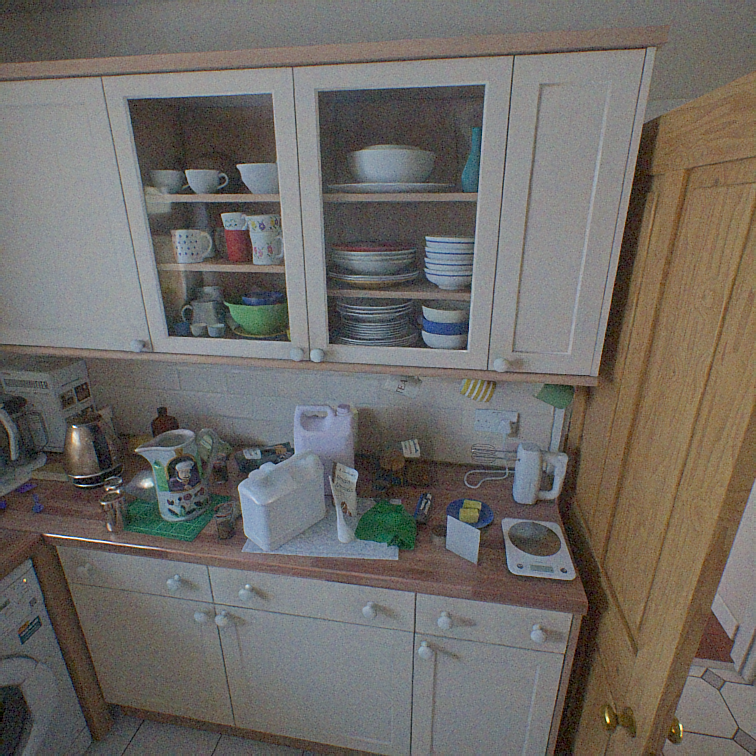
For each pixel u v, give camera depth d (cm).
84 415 151.5
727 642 198.3
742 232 67.5
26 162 122.4
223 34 131.6
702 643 197.9
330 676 136.1
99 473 149.6
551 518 137.9
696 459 75.3
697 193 80.9
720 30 113.1
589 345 114.2
